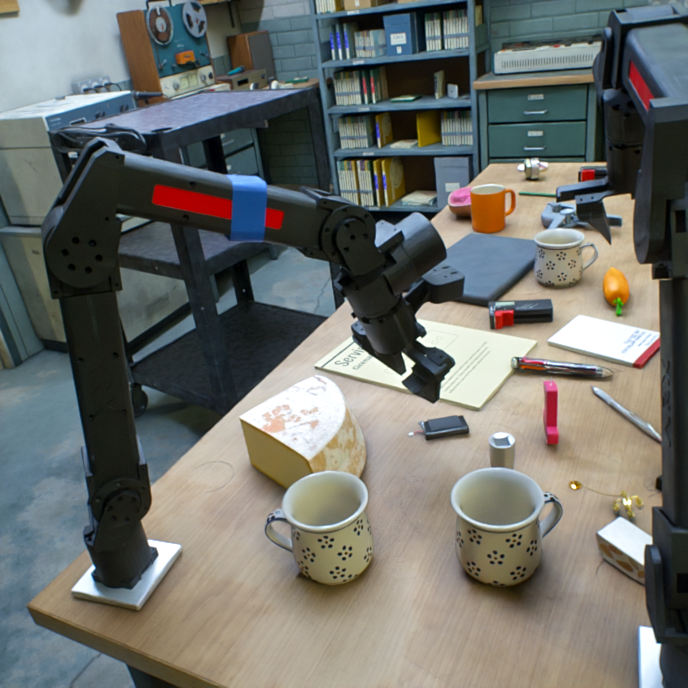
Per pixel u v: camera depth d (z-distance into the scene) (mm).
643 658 584
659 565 522
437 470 854
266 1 4188
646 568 547
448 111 3808
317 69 4249
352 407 1006
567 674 591
